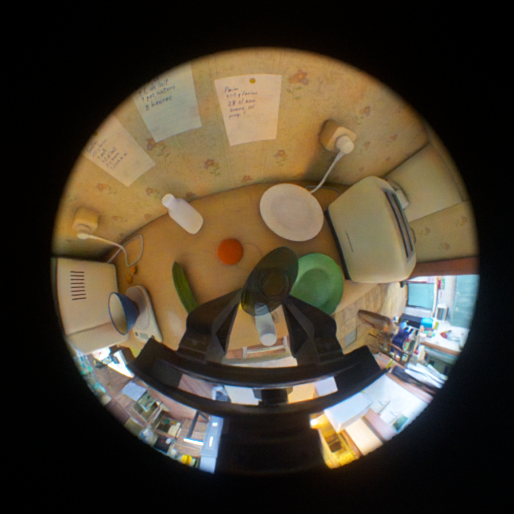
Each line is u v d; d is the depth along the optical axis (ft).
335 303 0.865
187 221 0.660
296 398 1.085
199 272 0.829
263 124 0.359
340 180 1.030
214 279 0.838
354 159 0.642
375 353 3.975
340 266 0.966
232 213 0.901
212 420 1.142
